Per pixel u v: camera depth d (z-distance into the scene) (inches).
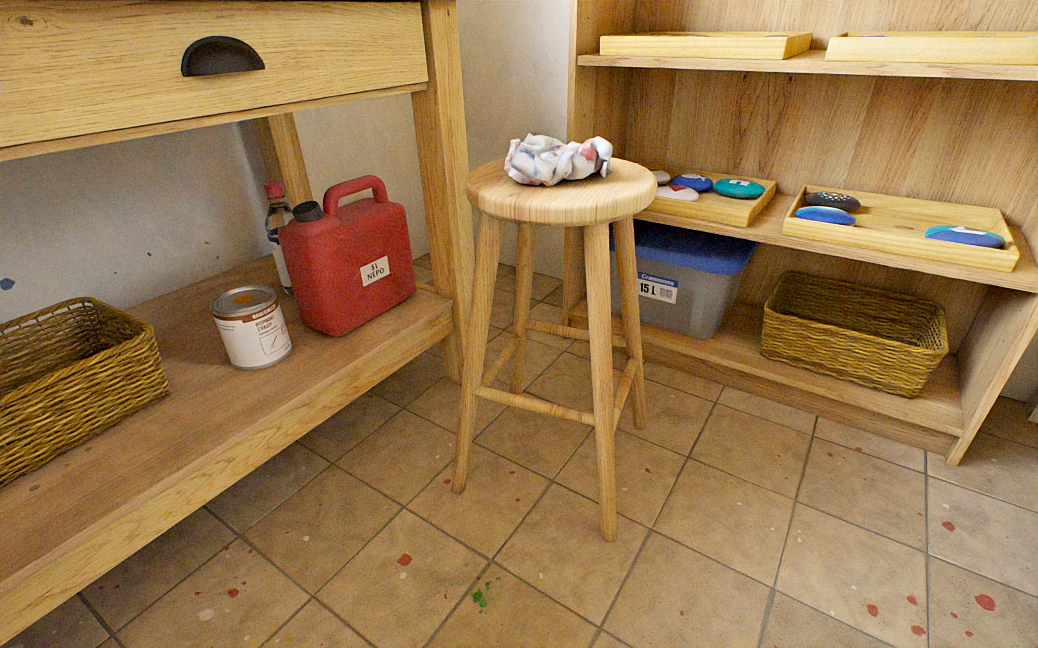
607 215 25.98
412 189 71.71
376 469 40.86
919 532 35.09
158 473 28.09
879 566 33.02
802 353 44.48
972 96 38.87
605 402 30.77
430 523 36.51
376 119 63.41
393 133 66.22
